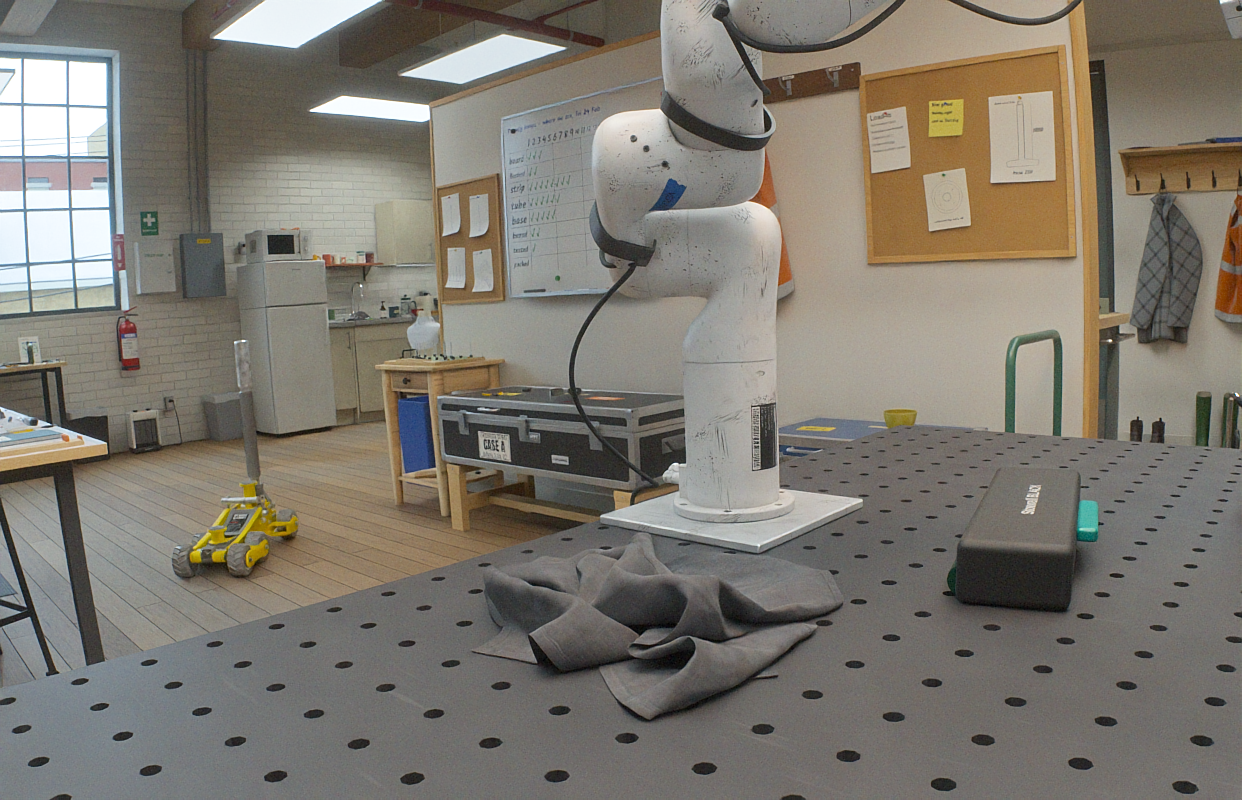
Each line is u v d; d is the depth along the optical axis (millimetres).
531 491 4123
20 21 5331
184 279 6792
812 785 393
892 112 2805
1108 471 997
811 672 520
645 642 536
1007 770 386
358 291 8130
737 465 850
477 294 4393
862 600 640
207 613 2821
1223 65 4126
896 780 390
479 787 406
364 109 7222
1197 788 345
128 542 3763
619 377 3826
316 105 6938
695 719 469
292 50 7396
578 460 3268
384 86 8157
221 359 7153
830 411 3145
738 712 474
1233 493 846
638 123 757
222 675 538
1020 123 2520
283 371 6870
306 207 7657
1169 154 4408
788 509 866
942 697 471
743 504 856
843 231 3012
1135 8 4396
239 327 7259
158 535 3886
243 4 5825
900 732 436
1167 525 756
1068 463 1058
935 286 2810
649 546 702
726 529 822
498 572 619
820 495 935
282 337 6845
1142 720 414
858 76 2861
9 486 5205
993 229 2635
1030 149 2513
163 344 6758
